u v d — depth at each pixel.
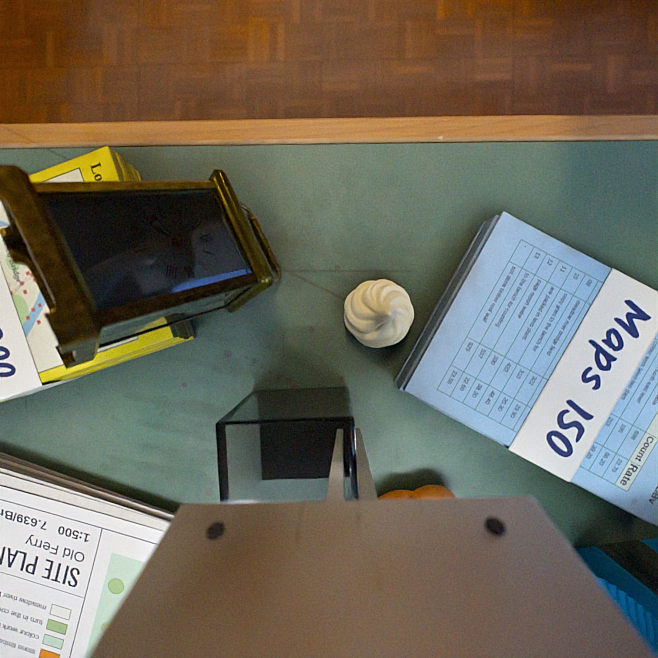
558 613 0.074
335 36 0.984
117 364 0.249
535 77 0.965
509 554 0.089
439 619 0.075
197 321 0.246
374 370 0.242
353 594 0.082
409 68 0.978
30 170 0.249
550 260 0.209
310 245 0.242
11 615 0.244
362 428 0.243
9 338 0.216
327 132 0.239
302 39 0.988
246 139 0.241
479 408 0.212
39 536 0.241
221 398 0.247
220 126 0.242
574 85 0.961
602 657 0.065
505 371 0.211
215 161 0.243
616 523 0.237
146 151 0.245
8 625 0.244
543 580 0.081
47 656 0.244
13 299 0.216
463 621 0.074
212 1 0.996
